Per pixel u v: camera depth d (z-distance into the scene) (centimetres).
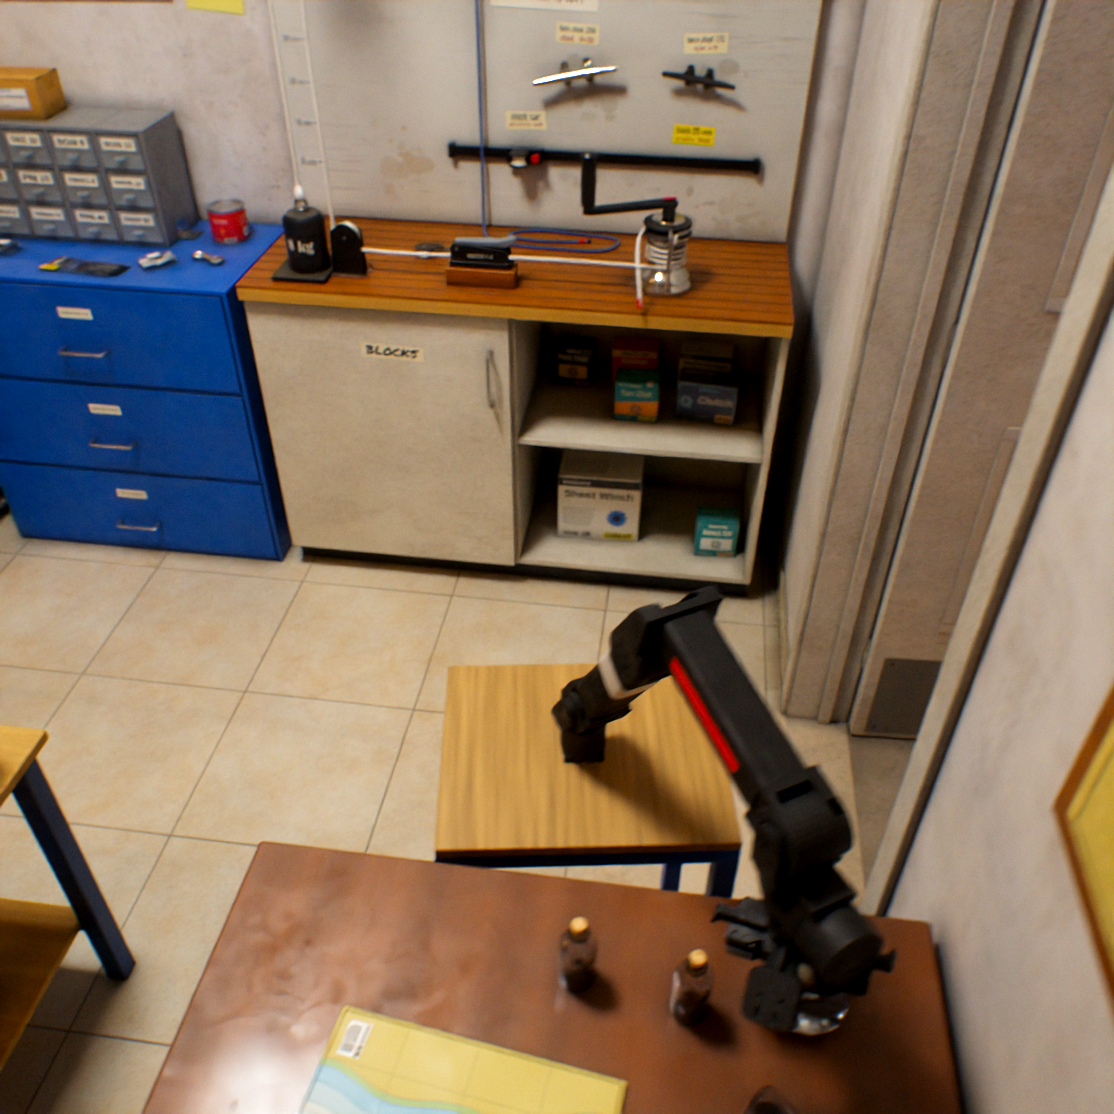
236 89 265.7
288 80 259.0
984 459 200.5
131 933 209.3
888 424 202.8
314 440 272.5
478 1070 99.9
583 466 289.5
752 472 289.5
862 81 228.2
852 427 204.2
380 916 113.4
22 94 255.6
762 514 326.3
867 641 238.5
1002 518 101.5
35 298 258.1
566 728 127.6
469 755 134.4
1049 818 86.6
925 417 200.7
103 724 253.5
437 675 268.2
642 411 272.1
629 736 137.4
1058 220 170.4
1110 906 69.3
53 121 258.7
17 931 187.6
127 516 300.6
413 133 263.2
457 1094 98.1
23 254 267.4
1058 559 89.7
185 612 286.4
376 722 255.1
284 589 294.6
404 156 267.3
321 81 258.1
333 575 299.9
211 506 293.9
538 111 255.7
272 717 256.0
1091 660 81.1
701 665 92.9
